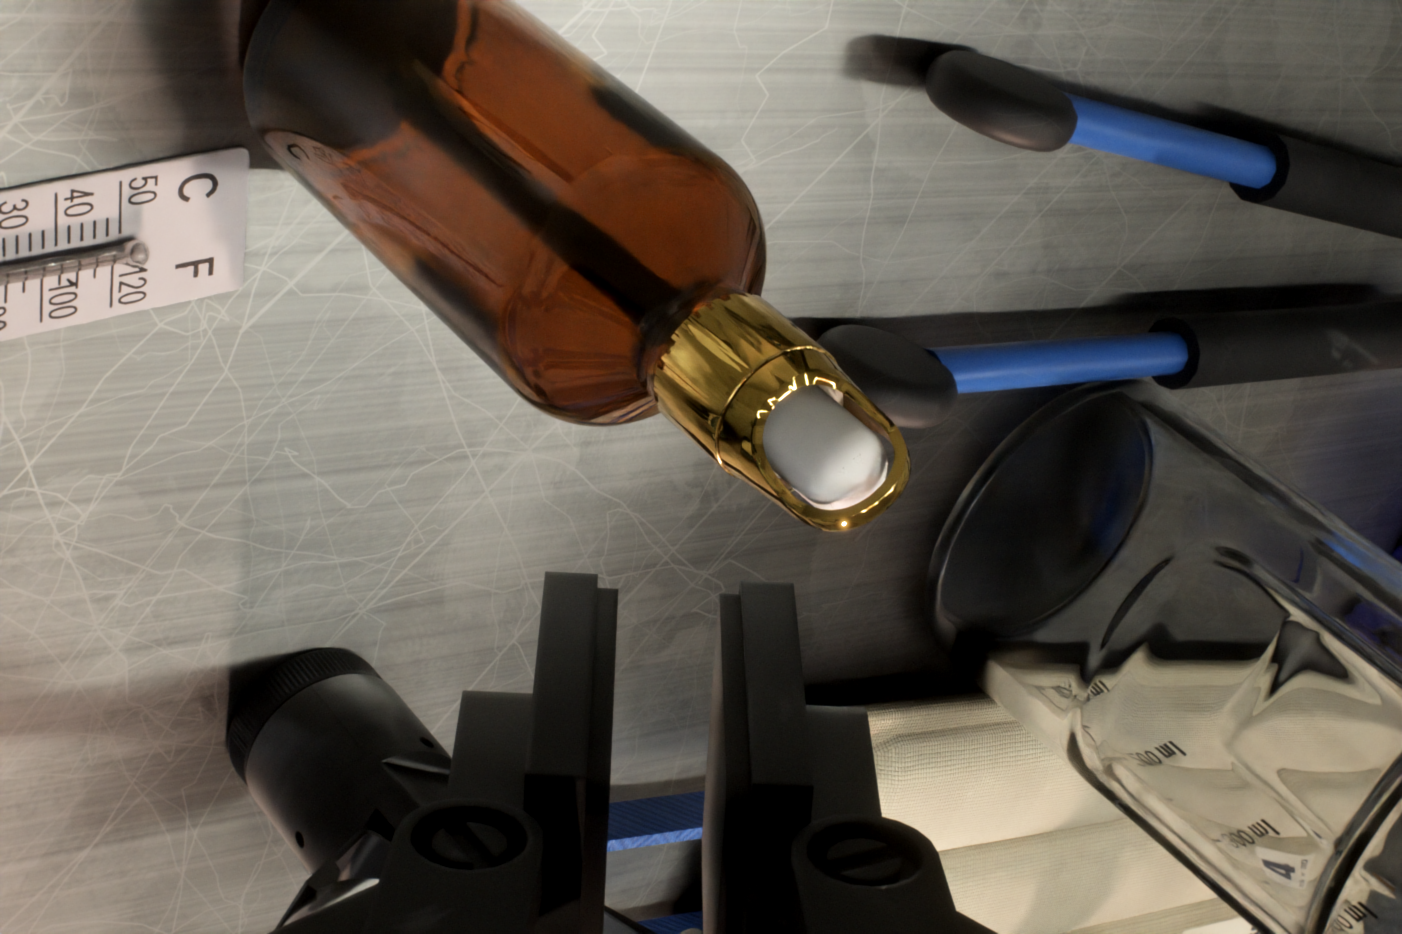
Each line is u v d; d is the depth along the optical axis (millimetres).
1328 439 656
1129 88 526
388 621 479
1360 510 688
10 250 382
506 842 197
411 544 472
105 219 389
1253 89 553
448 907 187
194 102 389
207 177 397
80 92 376
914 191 503
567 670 217
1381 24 569
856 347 497
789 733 209
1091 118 492
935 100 473
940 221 513
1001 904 636
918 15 476
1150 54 524
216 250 406
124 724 452
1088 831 656
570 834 203
